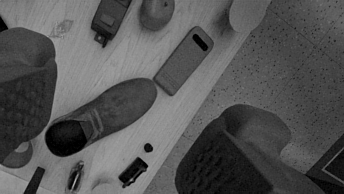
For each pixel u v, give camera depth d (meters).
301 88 1.399
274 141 0.052
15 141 0.057
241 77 1.357
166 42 0.442
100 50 0.443
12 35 0.055
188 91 0.482
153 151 0.535
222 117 0.061
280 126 0.051
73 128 0.476
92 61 0.450
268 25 1.251
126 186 0.532
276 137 0.051
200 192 0.056
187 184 0.066
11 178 0.600
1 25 0.411
